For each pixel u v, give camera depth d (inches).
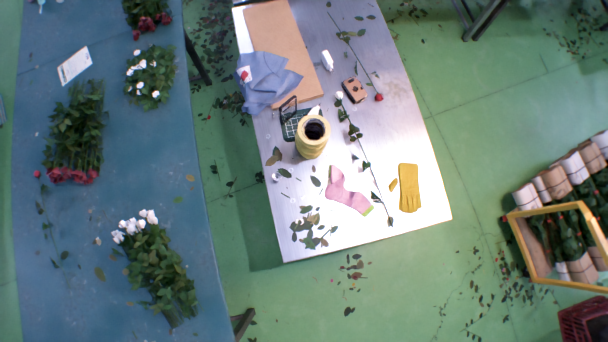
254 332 74.94
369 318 75.64
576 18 95.17
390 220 48.73
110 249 48.69
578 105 87.67
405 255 78.64
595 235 41.04
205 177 82.33
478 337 74.02
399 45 90.15
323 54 51.78
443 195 49.82
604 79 89.99
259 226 80.02
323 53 51.76
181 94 53.89
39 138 52.53
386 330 74.98
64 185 50.73
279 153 50.95
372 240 48.49
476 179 82.42
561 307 74.88
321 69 53.91
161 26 56.86
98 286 47.41
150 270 44.64
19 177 50.98
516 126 85.63
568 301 75.17
